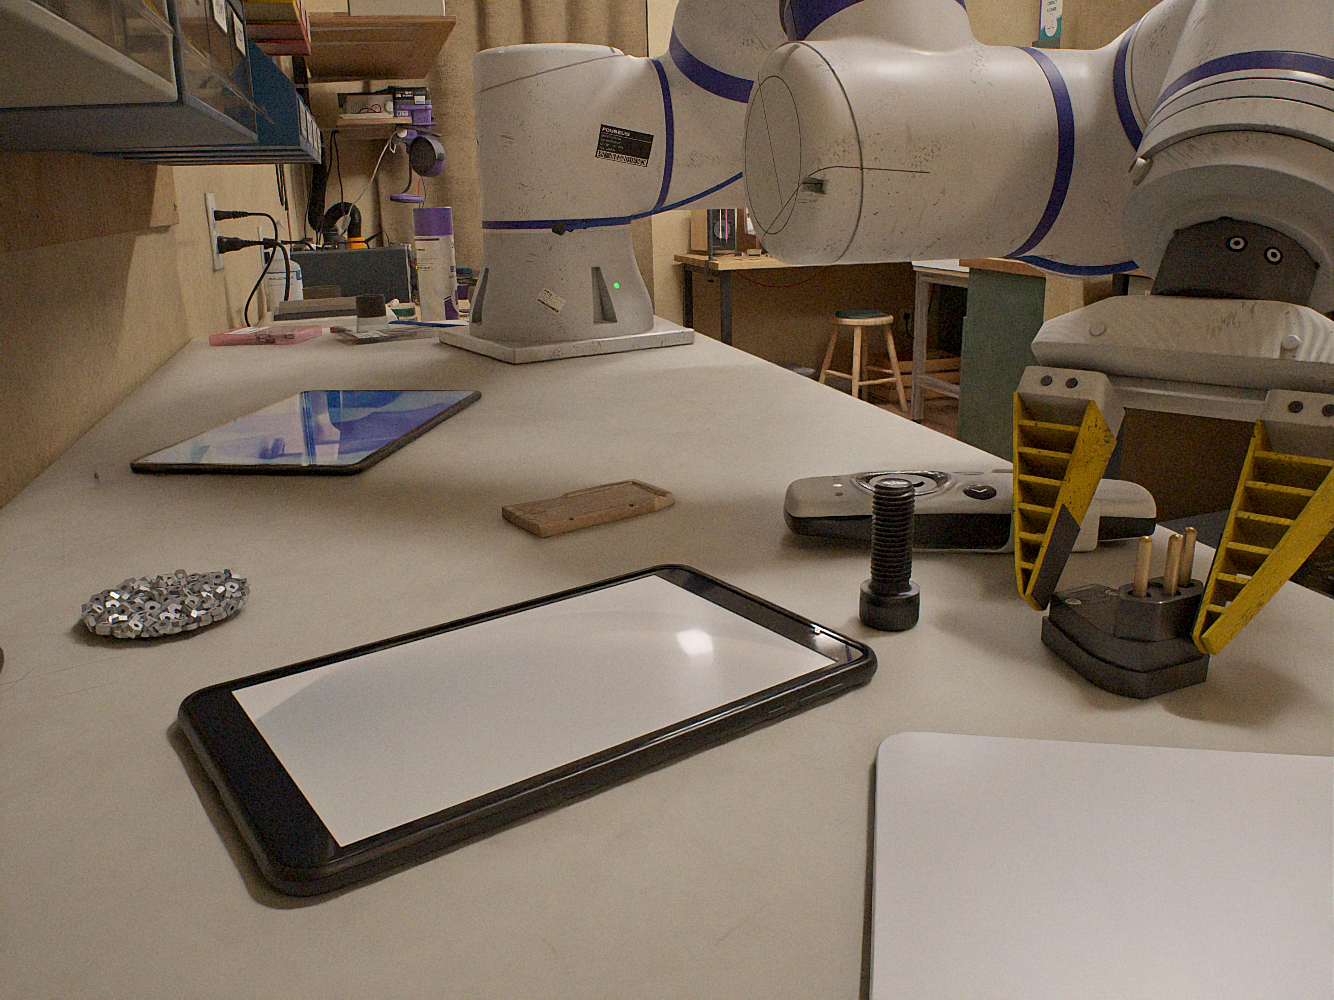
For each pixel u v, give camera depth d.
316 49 3.347
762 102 0.482
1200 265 0.366
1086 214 0.485
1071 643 0.360
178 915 0.246
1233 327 0.353
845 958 0.229
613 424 0.751
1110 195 0.480
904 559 0.392
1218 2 0.392
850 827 0.276
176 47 0.387
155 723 0.339
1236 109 0.359
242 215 1.574
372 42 3.229
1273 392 0.341
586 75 1.009
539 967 0.229
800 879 0.256
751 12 0.956
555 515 0.532
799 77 0.443
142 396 0.914
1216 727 0.319
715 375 0.931
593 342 1.052
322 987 0.223
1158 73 0.436
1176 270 0.374
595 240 1.055
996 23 5.231
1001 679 0.355
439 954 0.233
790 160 0.458
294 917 0.246
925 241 0.477
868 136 0.437
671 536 0.510
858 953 0.230
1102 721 0.325
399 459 0.670
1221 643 0.334
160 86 0.340
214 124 0.495
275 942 0.237
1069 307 2.453
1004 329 2.748
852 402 0.804
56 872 0.263
